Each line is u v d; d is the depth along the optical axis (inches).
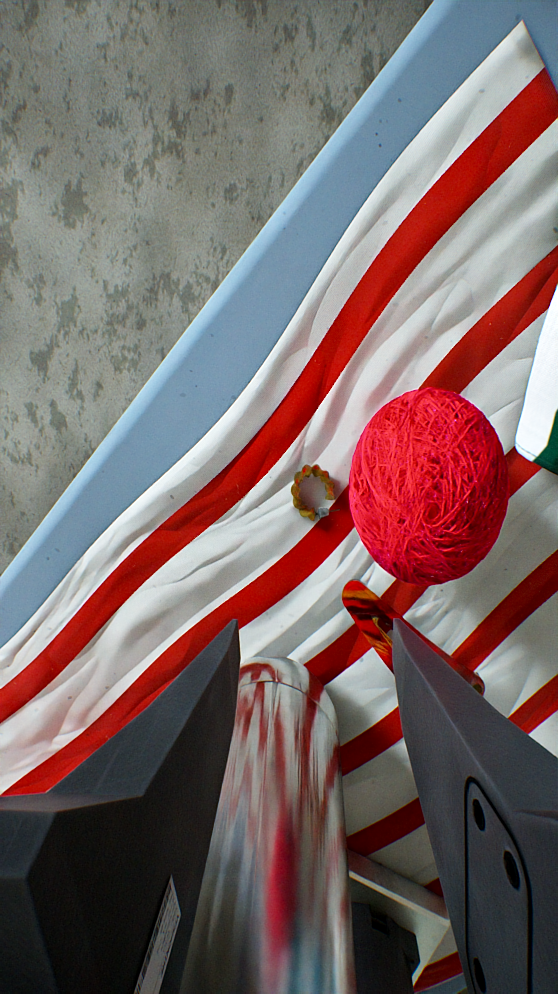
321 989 4.73
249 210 38.07
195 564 8.93
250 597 9.01
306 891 5.40
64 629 9.57
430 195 6.99
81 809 2.15
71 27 36.02
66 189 38.98
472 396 7.69
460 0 6.42
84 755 10.40
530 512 8.08
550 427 6.87
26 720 10.28
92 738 10.25
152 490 8.62
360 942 9.31
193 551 8.86
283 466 8.27
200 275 39.69
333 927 5.36
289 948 4.83
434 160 6.88
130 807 2.59
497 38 6.49
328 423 8.01
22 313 41.94
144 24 35.52
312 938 5.04
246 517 8.59
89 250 40.04
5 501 46.87
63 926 2.01
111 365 42.37
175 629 9.35
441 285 7.30
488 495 5.85
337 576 8.73
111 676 9.78
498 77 6.55
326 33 34.58
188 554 8.88
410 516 5.94
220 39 35.30
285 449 8.19
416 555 6.09
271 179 37.35
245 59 35.47
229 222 38.44
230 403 8.13
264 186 37.52
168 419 8.31
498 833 2.64
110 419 43.66
